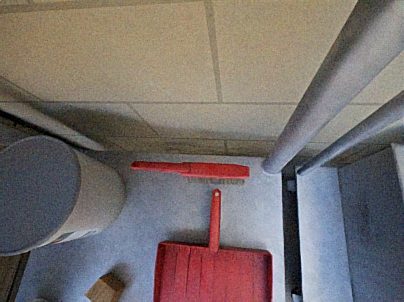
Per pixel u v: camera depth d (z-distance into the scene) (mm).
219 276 432
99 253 478
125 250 474
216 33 241
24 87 392
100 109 458
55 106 461
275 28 229
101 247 482
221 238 459
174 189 507
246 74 307
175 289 433
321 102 182
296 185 584
